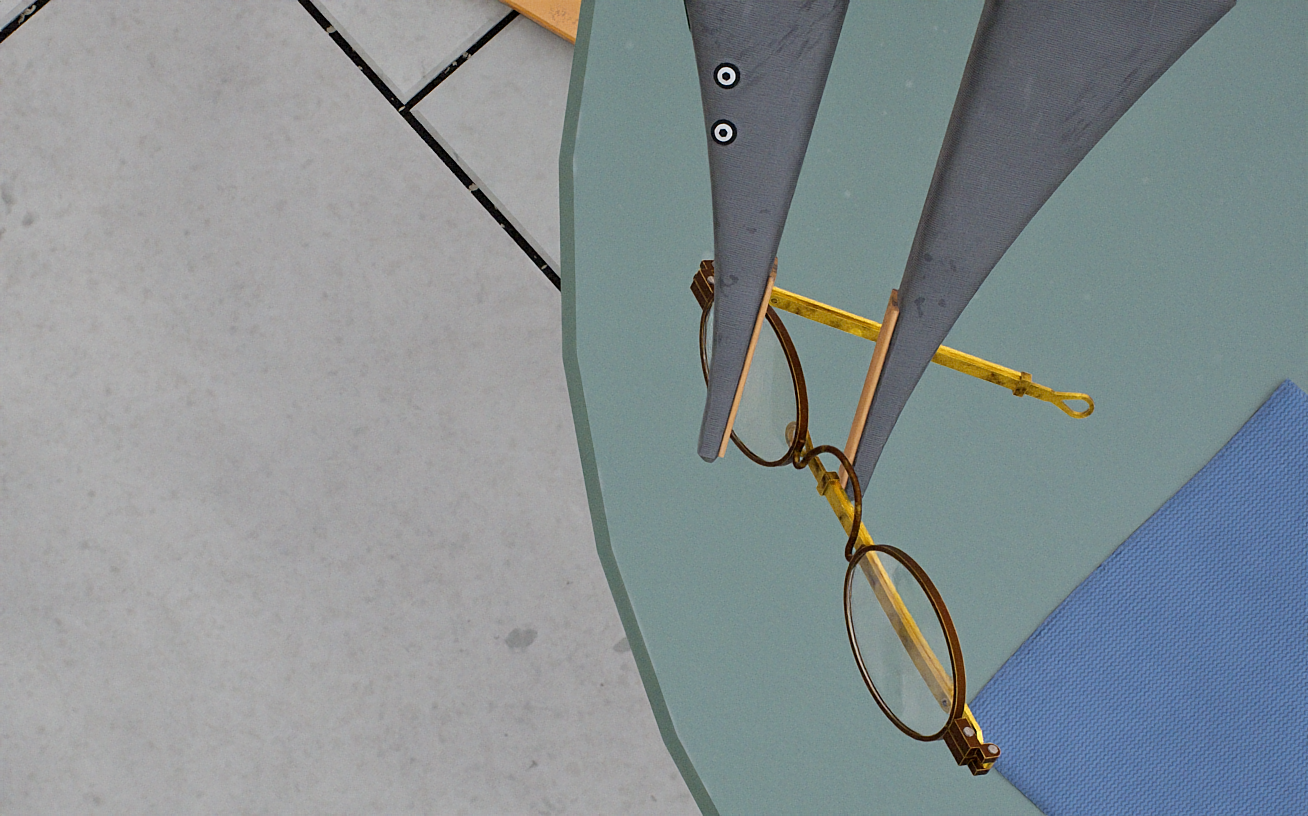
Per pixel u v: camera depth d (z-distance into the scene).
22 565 1.642
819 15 0.618
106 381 1.648
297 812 1.633
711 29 0.620
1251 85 0.940
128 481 1.645
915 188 0.938
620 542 0.931
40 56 1.660
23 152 1.656
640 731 1.636
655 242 0.937
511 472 1.645
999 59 0.619
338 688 1.637
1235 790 0.925
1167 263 0.936
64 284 1.652
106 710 1.637
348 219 1.654
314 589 1.641
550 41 1.660
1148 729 0.927
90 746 1.635
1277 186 0.938
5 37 1.666
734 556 0.931
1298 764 0.926
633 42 0.941
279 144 1.657
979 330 0.935
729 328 0.638
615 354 0.935
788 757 0.927
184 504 1.644
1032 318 0.935
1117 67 0.618
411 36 1.660
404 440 1.646
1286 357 0.935
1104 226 0.937
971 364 0.686
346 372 1.649
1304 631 0.929
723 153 0.627
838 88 0.940
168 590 1.641
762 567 0.930
